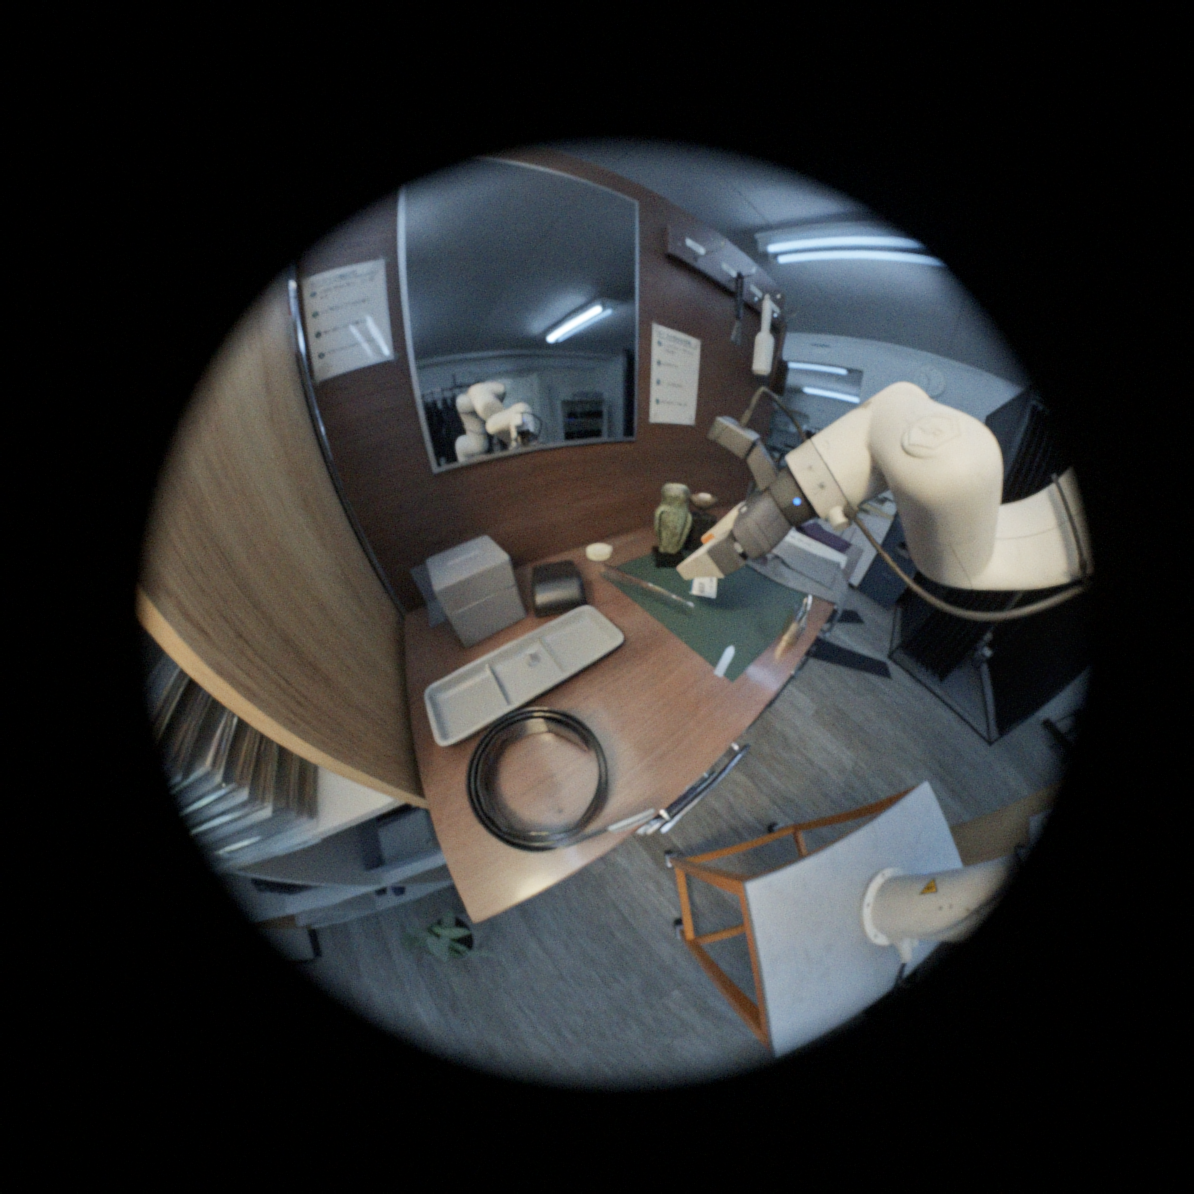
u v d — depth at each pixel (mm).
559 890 606
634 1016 243
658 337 360
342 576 228
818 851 229
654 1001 287
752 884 211
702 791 324
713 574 241
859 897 150
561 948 441
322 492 201
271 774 108
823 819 478
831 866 201
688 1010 246
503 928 471
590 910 556
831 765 880
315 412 242
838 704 1118
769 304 341
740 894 217
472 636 343
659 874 654
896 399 85
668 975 362
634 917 536
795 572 503
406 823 397
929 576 118
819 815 726
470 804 170
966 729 763
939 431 54
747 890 206
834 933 124
